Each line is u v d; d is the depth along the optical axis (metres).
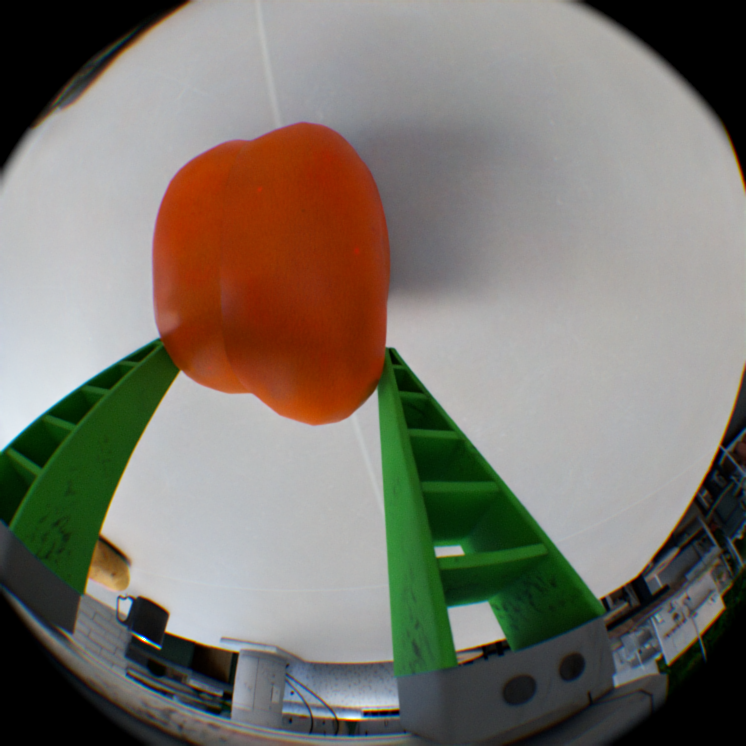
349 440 0.162
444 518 0.053
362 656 0.388
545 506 0.200
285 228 0.056
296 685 0.977
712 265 0.112
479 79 0.081
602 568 0.294
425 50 0.074
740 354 0.149
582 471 0.186
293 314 0.061
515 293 0.130
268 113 0.088
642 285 0.126
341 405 0.076
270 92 0.083
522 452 0.172
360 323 0.067
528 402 0.156
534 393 0.154
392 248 0.121
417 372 0.146
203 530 0.201
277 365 0.065
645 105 0.065
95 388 0.052
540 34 0.056
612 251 0.118
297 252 0.057
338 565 0.219
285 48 0.069
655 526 0.268
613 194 0.104
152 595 0.303
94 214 0.094
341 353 0.067
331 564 0.219
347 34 0.068
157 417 0.153
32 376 0.132
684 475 0.221
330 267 0.060
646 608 0.580
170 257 0.056
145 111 0.072
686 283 0.122
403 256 0.122
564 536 0.226
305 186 0.054
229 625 0.324
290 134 0.053
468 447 0.059
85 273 0.109
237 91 0.080
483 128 0.095
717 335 0.139
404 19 0.062
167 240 0.055
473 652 0.961
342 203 0.058
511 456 0.173
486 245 0.120
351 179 0.059
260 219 0.054
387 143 0.099
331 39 0.069
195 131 0.087
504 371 0.147
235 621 0.310
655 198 0.099
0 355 0.117
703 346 0.144
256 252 0.056
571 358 0.145
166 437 0.159
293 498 0.181
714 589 1.212
